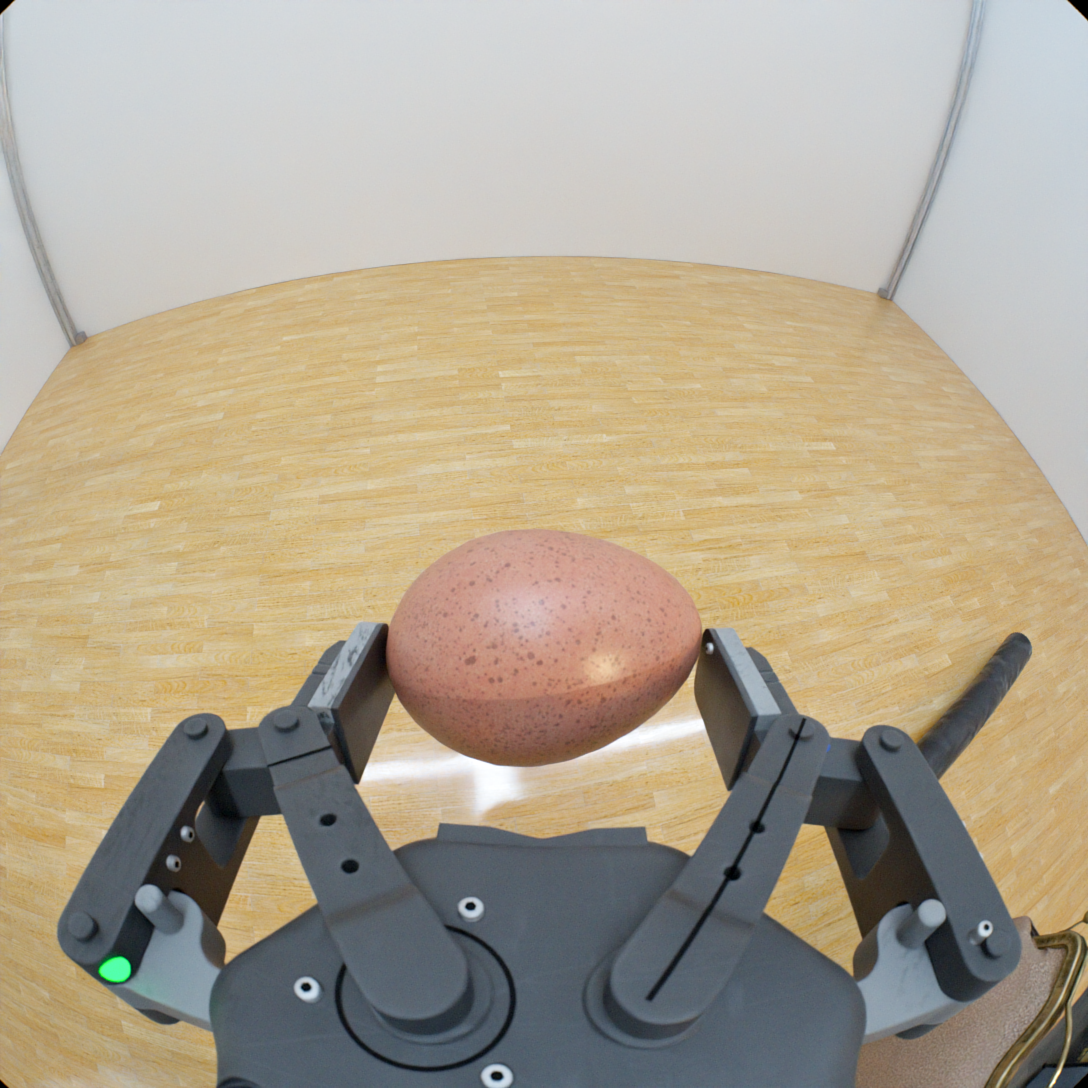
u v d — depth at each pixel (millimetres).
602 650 103
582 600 105
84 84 293
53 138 335
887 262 829
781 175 680
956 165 571
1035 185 415
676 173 679
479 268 747
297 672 358
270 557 415
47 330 563
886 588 435
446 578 112
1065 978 89
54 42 188
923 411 631
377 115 535
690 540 453
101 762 288
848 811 80
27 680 310
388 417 524
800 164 659
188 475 466
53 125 316
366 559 421
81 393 556
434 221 702
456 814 310
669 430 538
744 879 53
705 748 345
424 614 109
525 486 478
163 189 514
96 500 439
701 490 490
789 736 84
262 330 631
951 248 678
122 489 450
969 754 333
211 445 492
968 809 303
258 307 673
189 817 64
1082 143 262
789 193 710
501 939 51
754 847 57
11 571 373
